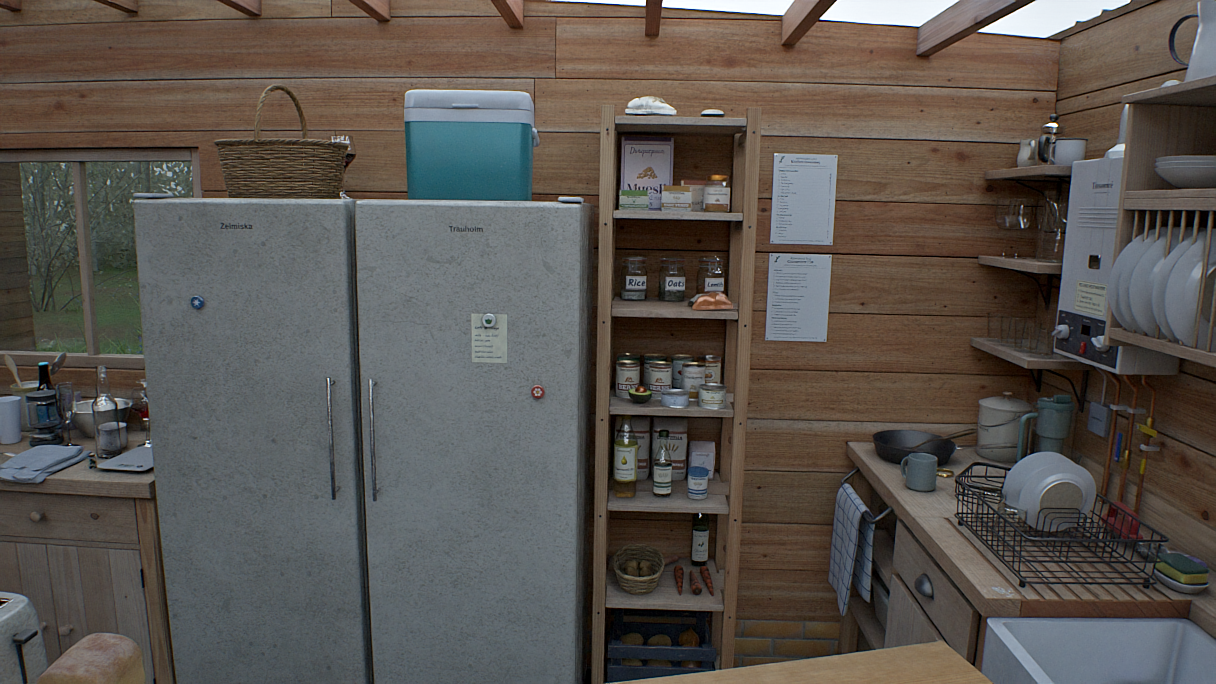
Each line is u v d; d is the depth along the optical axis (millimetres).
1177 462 1937
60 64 2678
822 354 2743
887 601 2480
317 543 2237
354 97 2660
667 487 2542
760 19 2566
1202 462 1845
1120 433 2083
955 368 2732
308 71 2650
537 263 2078
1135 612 1634
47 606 2400
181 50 2654
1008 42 2544
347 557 2241
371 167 2699
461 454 2174
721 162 2650
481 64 2625
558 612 2243
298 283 2112
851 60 2575
